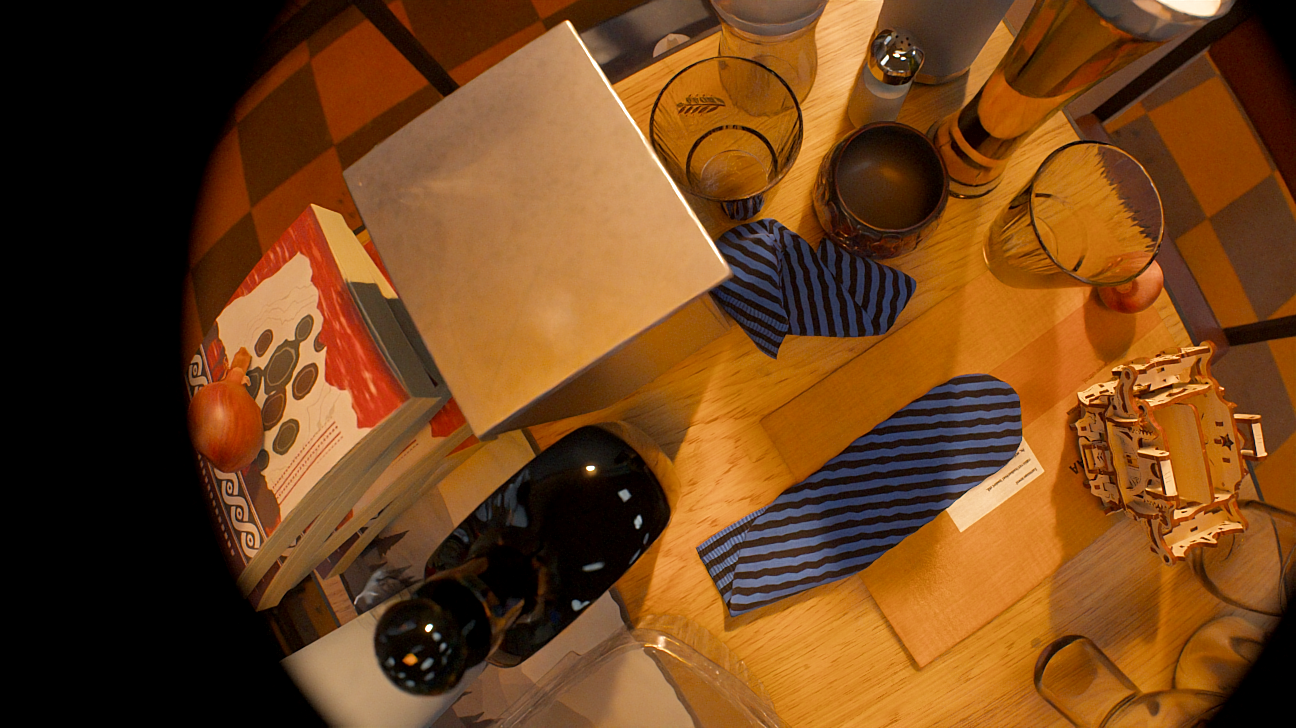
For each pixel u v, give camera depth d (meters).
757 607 0.334
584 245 0.192
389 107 1.142
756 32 0.263
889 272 0.349
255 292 0.235
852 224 0.310
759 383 0.358
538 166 0.194
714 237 0.365
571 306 0.190
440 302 0.190
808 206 0.368
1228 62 0.482
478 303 0.190
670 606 0.346
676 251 0.192
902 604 0.344
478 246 0.191
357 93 1.144
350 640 0.234
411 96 1.144
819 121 0.373
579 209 0.193
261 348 0.228
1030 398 0.356
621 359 0.215
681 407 0.356
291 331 0.226
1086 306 0.361
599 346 0.189
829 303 0.349
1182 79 1.175
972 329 0.359
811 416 0.353
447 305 0.190
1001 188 0.371
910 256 0.366
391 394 0.215
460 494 0.349
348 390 0.215
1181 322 0.365
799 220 0.367
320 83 1.146
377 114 1.140
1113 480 0.329
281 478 0.213
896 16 0.323
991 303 0.360
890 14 0.330
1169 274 0.658
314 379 0.218
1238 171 1.159
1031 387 0.356
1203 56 1.182
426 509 0.346
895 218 0.359
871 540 0.345
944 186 0.308
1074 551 0.348
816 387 0.354
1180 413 0.287
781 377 0.359
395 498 0.304
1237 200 1.153
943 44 0.319
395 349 0.227
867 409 0.354
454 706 0.337
